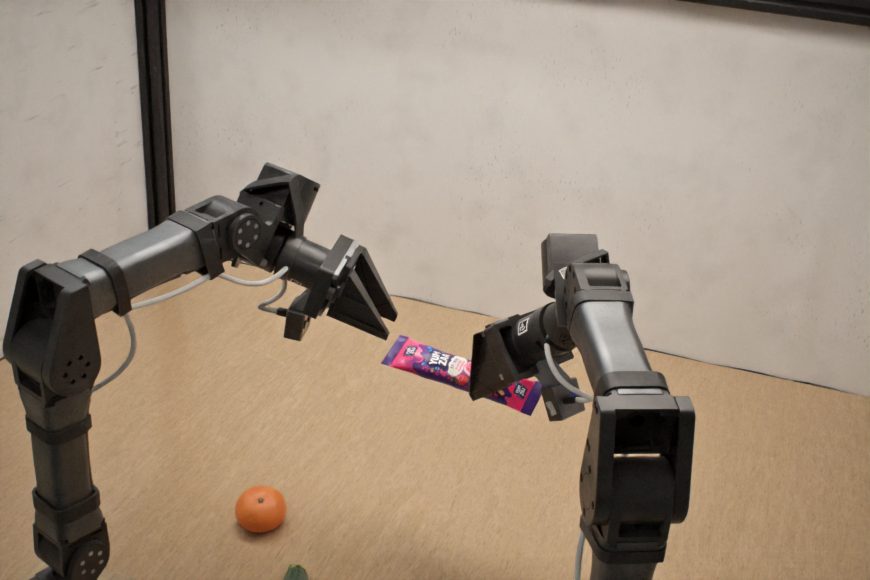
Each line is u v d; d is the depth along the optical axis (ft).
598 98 6.020
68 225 6.419
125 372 6.021
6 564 4.637
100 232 6.719
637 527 3.300
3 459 5.273
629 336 3.514
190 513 5.007
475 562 4.828
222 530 4.917
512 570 4.796
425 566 4.787
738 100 5.776
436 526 5.029
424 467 5.420
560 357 4.401
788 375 6.357
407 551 4.866
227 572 4.680
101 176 6.609
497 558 4.860
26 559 4.672
